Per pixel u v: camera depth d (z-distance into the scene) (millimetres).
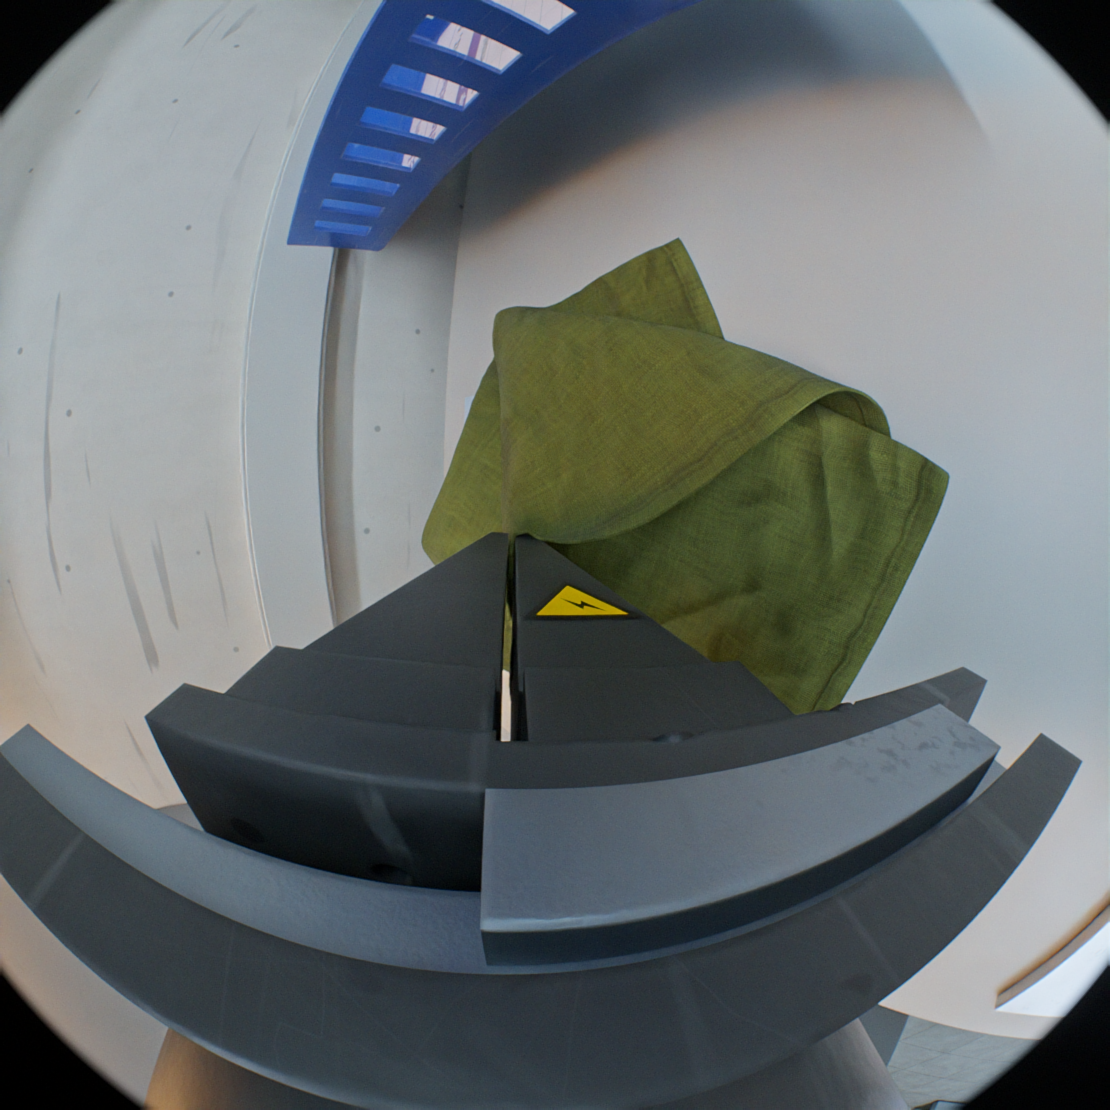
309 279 192
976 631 64
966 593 67
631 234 133
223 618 219
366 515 285
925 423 72
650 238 127
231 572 220
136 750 166
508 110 82
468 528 157
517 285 195
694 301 118
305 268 187
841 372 88
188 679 202
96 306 102
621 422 115
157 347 147
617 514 106
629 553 148
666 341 106
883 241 65
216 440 195
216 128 100
